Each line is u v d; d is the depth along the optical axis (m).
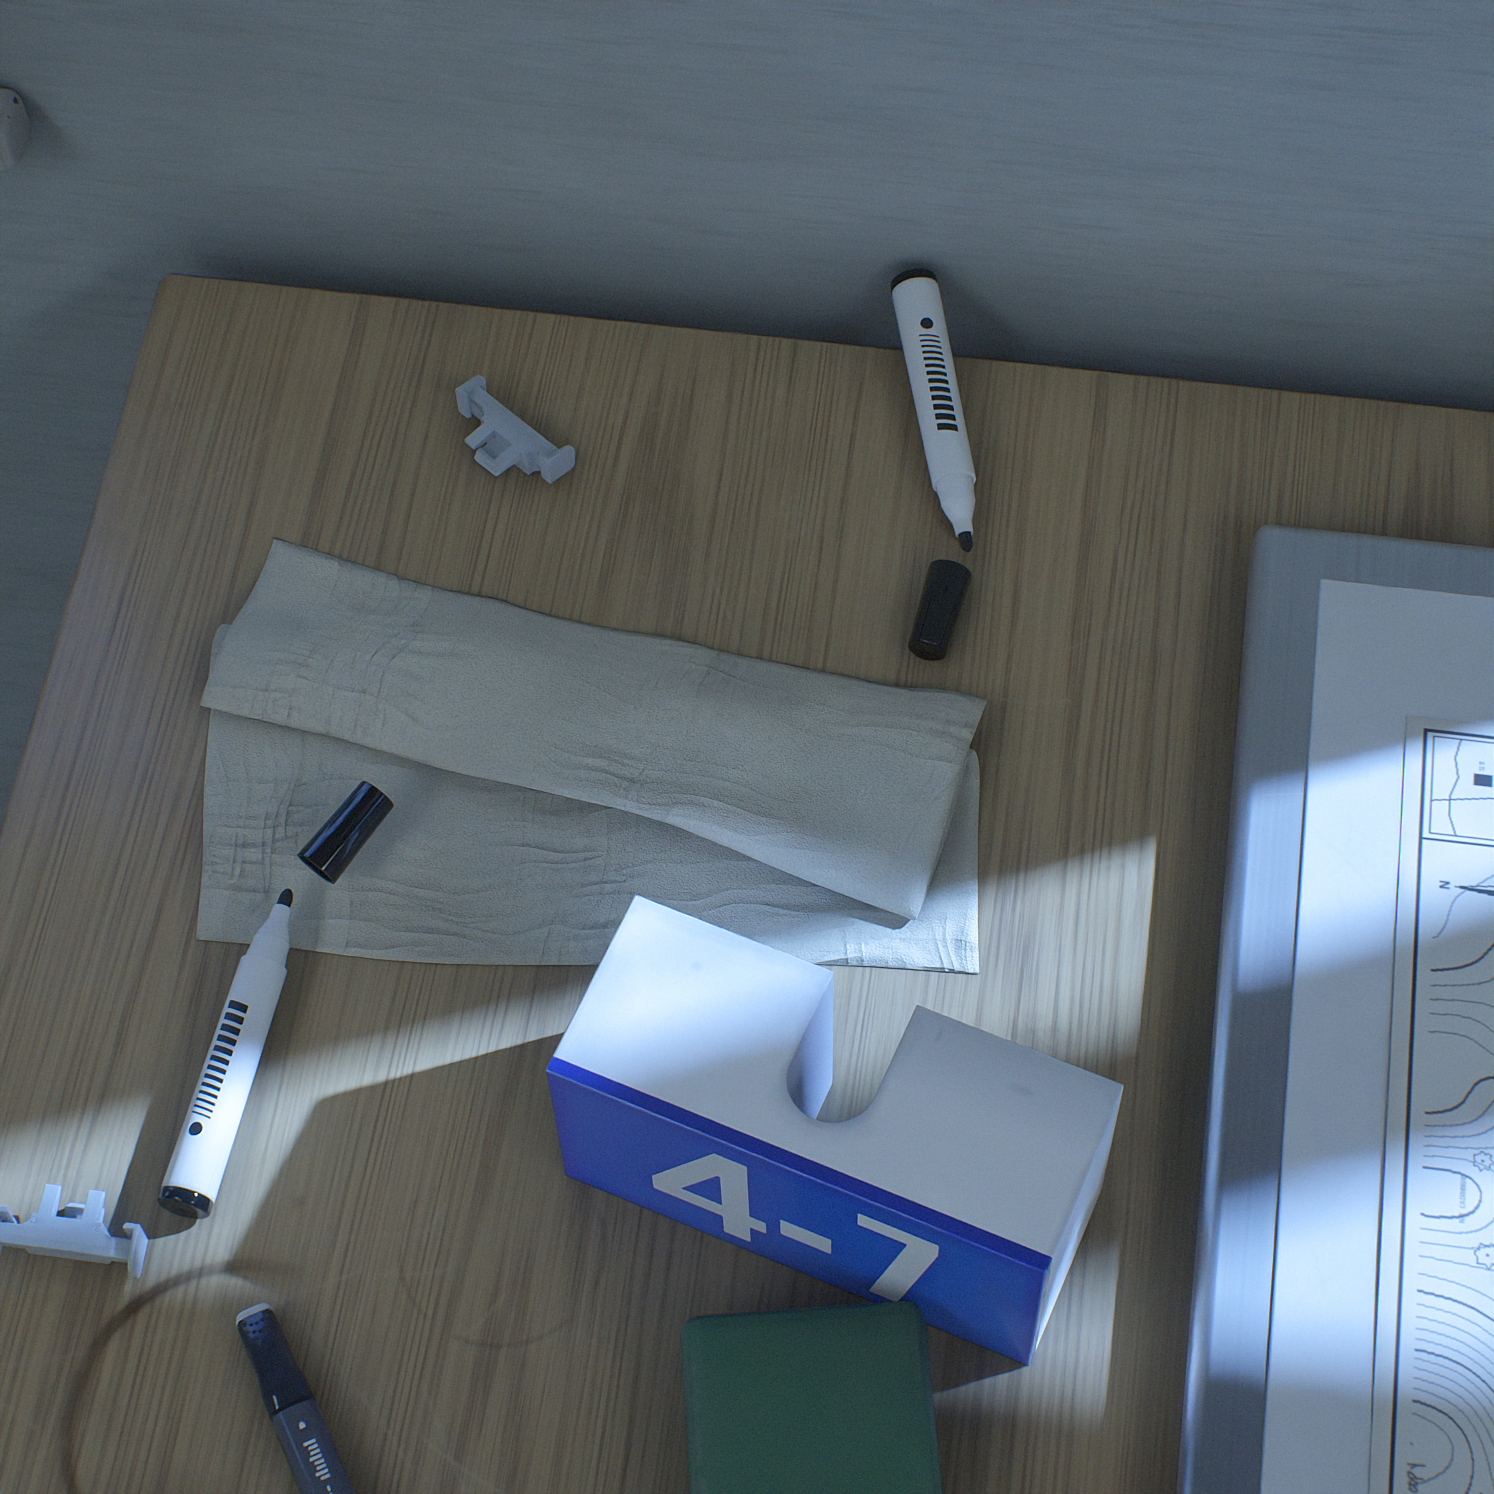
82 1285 0.944
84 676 1.046
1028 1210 0.866
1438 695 1.009
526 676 1.025
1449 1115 0.938
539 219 1.107
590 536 1.069
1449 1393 0.898
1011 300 1.109
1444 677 1.012
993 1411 0.920
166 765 1.029
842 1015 0.982
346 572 1.063
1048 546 1.064
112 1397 0.927
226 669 1.033
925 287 1.090
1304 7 0.964
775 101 1.036
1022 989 0.985
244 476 1.083
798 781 1.007
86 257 1.165
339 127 1.079
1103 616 1.051
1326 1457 0.890
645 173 1.077
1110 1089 0.883
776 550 1.065
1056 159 1.041
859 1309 0.903
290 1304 0.940
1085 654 1.044
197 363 1.107
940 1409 0.921
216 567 1.066
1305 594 1.029
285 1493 0.912
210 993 0.989
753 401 1.095
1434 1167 0.930
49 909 1.004
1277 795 0.993
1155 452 1.082
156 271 1.166
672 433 1.089
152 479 1.084
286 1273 0.944
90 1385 0.929
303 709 1.030
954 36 0.997
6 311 1.202
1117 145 1.031
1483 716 1.005
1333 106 1.000
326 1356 0.932
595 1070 0.888
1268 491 1.074
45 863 1.012
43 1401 0.927
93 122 1.095
